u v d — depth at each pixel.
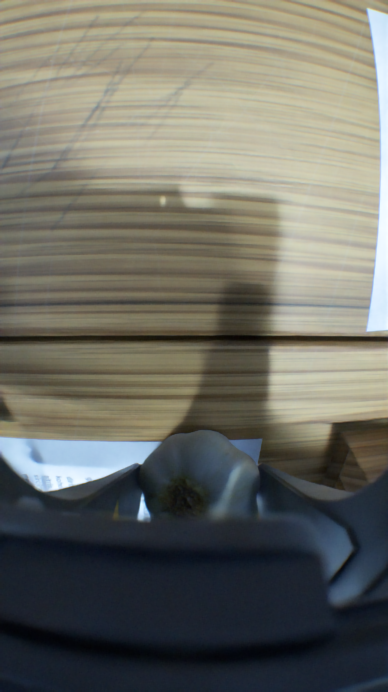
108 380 0.135
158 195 0.106
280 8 0.077
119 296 0.120
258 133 0.098
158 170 0.102
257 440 0.152
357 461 0.136
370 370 0.140
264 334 0.130
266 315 0.126
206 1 0.076
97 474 0.156
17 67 0.082
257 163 0.103
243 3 0.077
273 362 0.135
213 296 0.122
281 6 0.077
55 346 0.128
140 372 0.134
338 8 0.076
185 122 0.096
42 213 0.106
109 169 0.101
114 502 0.102
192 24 0.080
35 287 0.116
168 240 0.113
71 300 0.120
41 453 0.149
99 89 0.089
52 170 0.100
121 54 0.084
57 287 0.117
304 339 0.136
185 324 0.126
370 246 0.116
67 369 0.131
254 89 0.092
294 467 0.163
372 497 0.051
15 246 0.109
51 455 0.150
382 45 0.081
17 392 0.135
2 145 0.094
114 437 0.147
